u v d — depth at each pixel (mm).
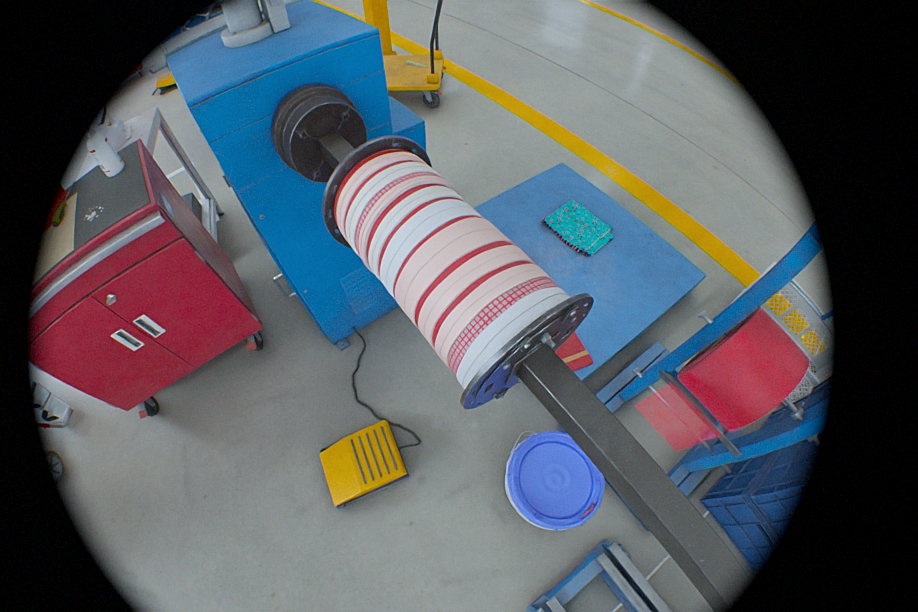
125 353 1147
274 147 784
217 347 1422
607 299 1507
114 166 924
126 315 1049
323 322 1437
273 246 1016
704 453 1169
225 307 1296
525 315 436
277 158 824
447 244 494
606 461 434
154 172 1037
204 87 637
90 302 928
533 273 478
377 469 1229
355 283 1368
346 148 731
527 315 436
